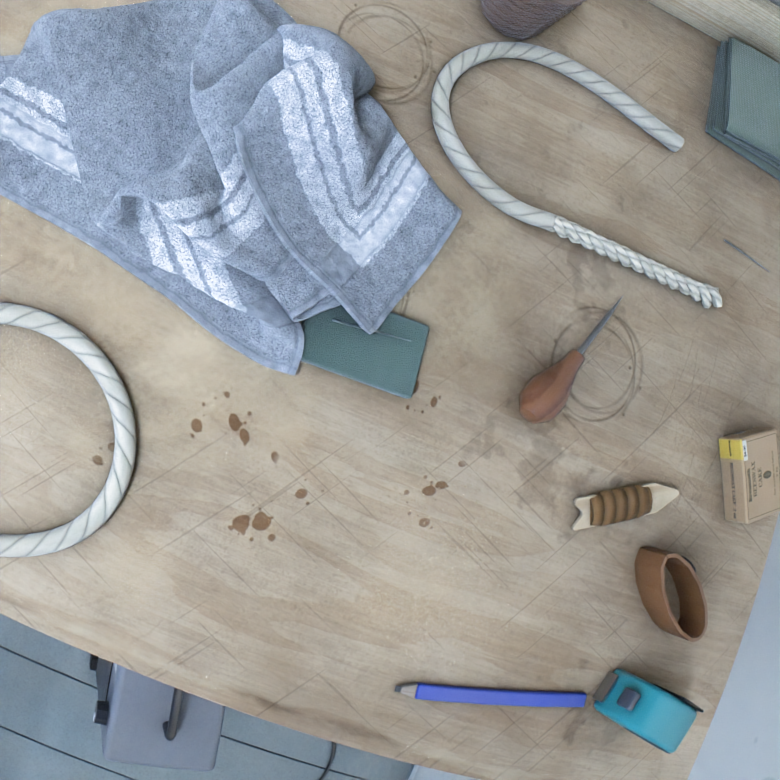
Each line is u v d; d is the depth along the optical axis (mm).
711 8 605
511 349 536
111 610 468
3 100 555
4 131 549
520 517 497
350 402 520
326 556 485
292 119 510
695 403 528
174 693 873
